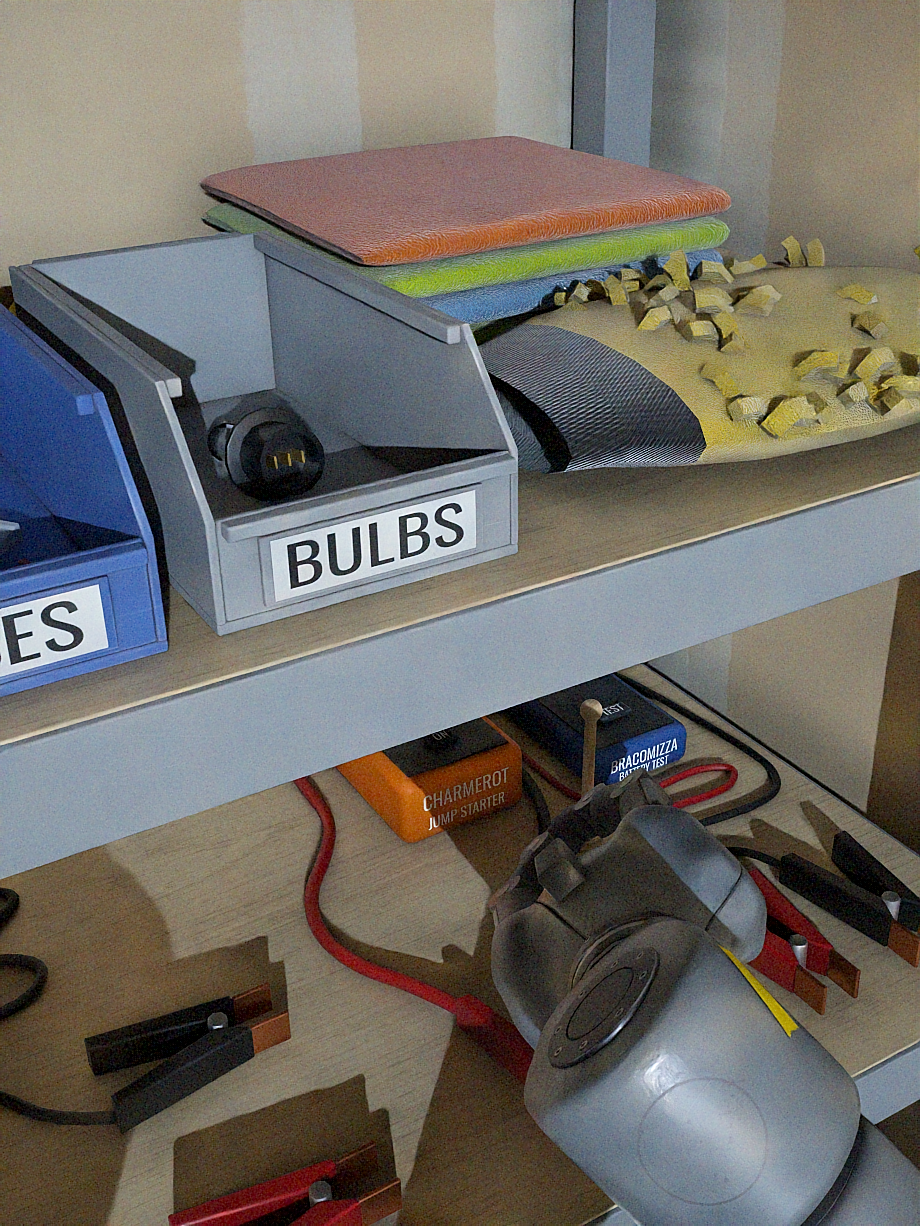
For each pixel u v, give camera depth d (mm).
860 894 744
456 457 470
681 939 431
